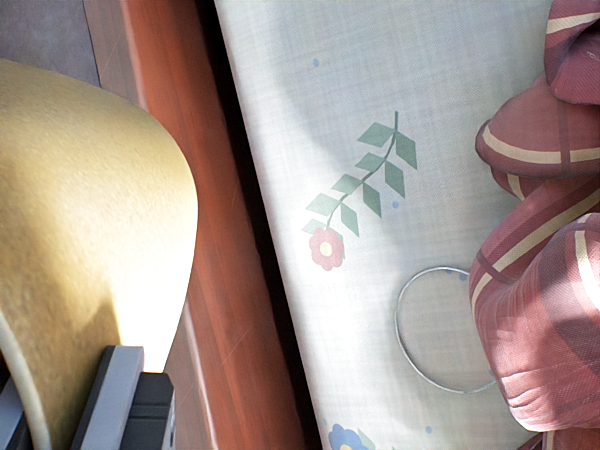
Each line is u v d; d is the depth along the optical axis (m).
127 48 0.599
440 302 0.535
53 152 0.195
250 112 0.602
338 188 0.563
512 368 0.407
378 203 0.547
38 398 0.154
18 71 0.226
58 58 1.505
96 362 0.178
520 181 0.472
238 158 0.656
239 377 0.628
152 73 0.606
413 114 0.520
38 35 1.524
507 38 0.476
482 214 0.504
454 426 0.546
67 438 0.163
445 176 0.515
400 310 0.552
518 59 0.475
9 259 0.159
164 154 0.270
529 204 0.441
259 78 0.584
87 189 0.198
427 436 0.558
